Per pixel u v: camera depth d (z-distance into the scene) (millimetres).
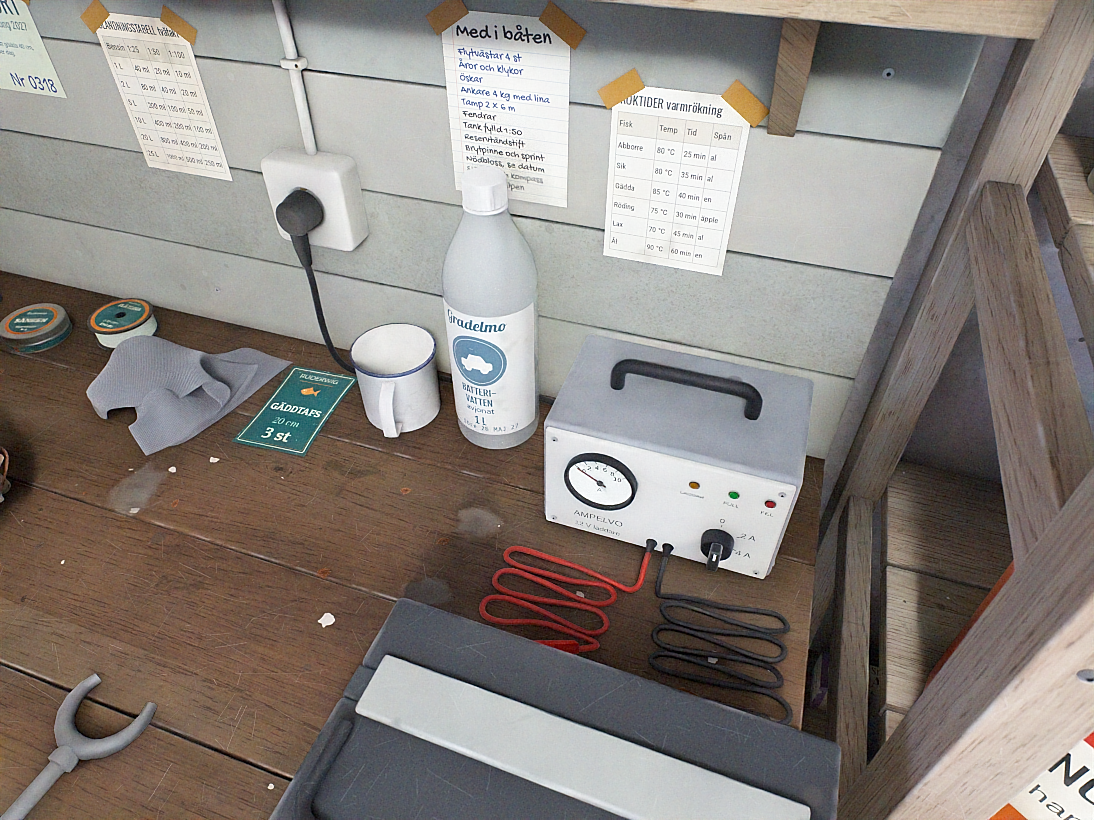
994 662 286
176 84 683
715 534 576
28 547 647
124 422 763
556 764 339
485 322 620
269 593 611
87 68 707
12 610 600
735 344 665
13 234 918
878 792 388
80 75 715
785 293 615
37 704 542
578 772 336
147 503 683
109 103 726
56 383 810
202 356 789
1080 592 235
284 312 843
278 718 533
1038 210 531
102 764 510
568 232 647
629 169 589
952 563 618
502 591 607
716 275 626
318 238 708
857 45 481
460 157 633
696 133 552
